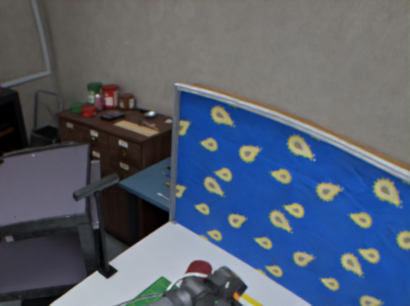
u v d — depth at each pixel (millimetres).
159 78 1890
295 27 1220
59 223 1220
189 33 1545
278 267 1319
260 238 1296
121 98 2075
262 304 1302
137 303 1286
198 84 1736
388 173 778
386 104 1170
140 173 1879
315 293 1255
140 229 2346
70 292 1316
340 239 1034
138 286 1343
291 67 1334
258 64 1429
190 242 1512
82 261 1603
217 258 1453
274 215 1180
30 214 1222
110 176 1077
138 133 1846
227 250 1471
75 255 1628
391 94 1141
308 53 1247
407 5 1018
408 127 1165
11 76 2221
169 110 2027
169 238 1525
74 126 2110
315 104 1378
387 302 1020
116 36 1857
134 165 1968
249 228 1306
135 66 1936
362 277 1050
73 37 2096
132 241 2166
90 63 2164
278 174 1059
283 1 1198
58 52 2299
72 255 1628
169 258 1444
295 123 874
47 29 2209
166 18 1568
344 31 1128
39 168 1454
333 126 1388
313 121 1445
